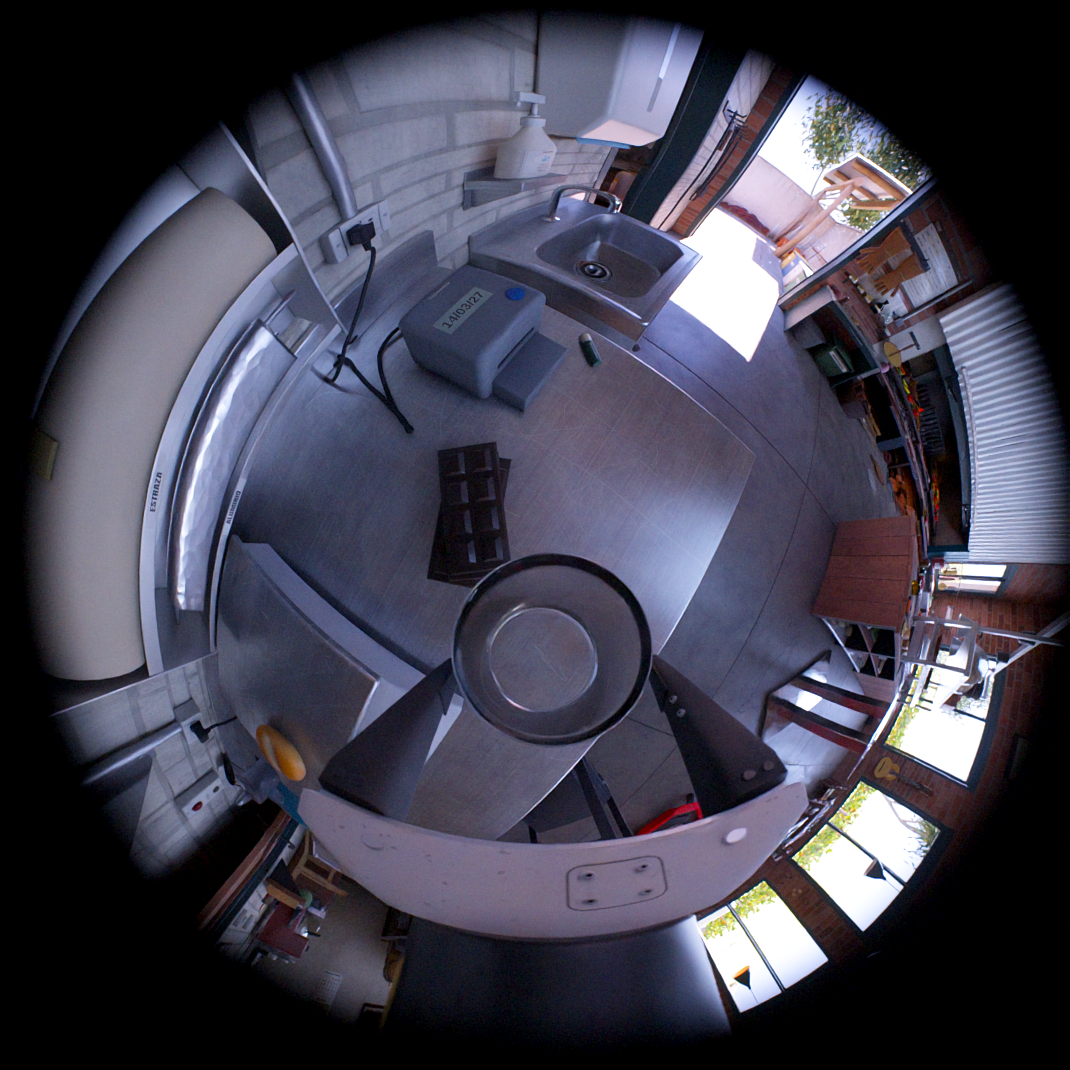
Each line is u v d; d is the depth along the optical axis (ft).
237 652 0.740
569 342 1.294
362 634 1.091
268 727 0.687
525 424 1.263
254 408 0.595
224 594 0.742
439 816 1.161
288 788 0.985
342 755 0.203
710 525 1.348
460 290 0.916
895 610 2.263
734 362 4.717
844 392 4.807
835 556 4.676
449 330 0.909
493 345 0.934
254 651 0.760
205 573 0.576
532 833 3.227
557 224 1.447
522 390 1.149
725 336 4.729
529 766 1.229
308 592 1.040
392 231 0.730
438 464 1.121
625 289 1.904
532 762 1.231
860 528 4.106
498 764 1.213
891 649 2.642
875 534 3.548
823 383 5.164
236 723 0.954
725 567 4.548
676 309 4.614
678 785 4.418
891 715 3.399
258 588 0.778
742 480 1.378
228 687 0.703
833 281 1.842
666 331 4.557
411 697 0.337
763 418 4.747
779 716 4.614
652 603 1.307
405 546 1.198
